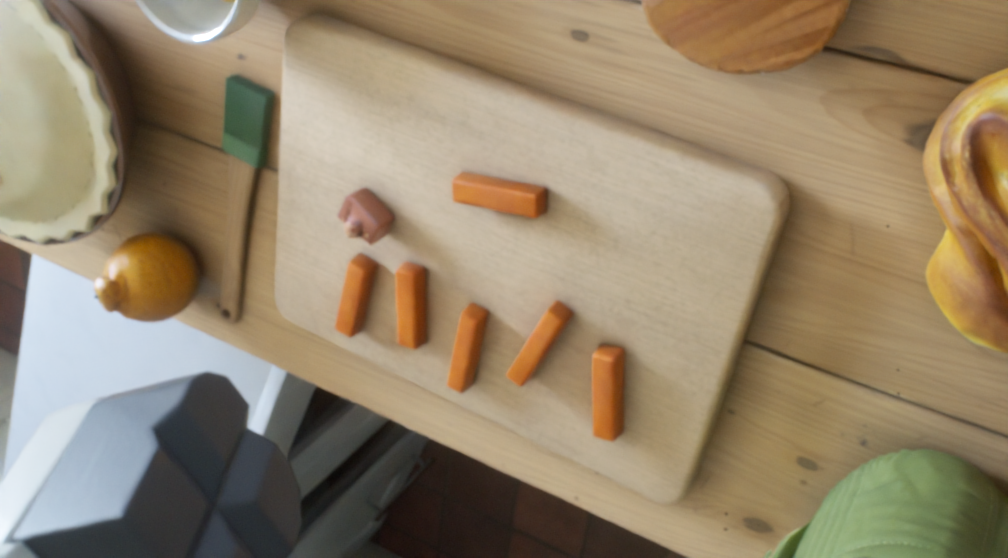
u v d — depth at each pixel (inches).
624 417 24.78
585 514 76.83
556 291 24.24
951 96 18.85
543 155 22.85
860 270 21.13
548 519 79.05
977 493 20.00
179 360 43.71
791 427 23.52
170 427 2.95
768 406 23.60
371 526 85.76
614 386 23.84
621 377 24.06
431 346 27.08
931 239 20.13
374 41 24.17
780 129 20.74
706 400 23.36
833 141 20.30
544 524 79.50
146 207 32.07
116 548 2.70
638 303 23.20
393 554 90.58
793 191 21.15
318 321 28.93
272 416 42.50
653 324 23.23
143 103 30.13
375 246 26.60
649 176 21.72
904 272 20.67
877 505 20.08
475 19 23.27
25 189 29.56
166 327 43.17
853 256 21.08
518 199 22.99
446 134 23.96
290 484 3.41
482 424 28.54
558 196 23.10
